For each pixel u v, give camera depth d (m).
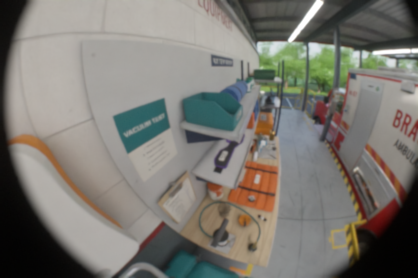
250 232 0.423
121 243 0.079
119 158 0.234
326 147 1.963
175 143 0.461
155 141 0.363
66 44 0.102
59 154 0.091
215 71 0.776
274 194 0.666
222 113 0.396
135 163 0.281
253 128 0.996
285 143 2.518
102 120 0.200
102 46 0.180
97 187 0.161
